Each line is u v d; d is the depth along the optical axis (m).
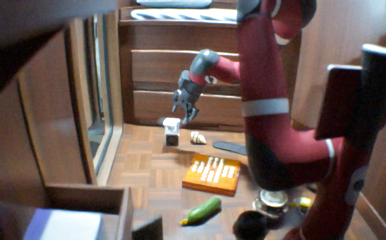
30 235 0.330
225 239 0.760
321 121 0.493
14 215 0.348
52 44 0.515
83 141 0.721
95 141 1.695
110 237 0.425
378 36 0.721
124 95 1.399
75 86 0.651
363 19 0.761
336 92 0.468
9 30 0.100
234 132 1.403
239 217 0.652
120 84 1.298
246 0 0.558
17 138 0.382
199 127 1.427
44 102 0.492
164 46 1.262
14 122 0.373
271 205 0.782
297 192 0.956
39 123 0.469
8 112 0.354
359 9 0.764
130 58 1.307
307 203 0.868
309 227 0.623
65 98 0.611
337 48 0.905
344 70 0.453
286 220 0.824
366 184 0.810
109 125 1.336
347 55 0.868
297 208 0.875
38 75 0.460
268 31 0.540
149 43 1.263
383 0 0.660
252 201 0.919
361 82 0.463
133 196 0.931
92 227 0.365
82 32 1.126
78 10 0.195
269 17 0.545
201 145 1.276
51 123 0.528
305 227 0.641
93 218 0.383
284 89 0.552
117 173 1.051
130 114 1.443
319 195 0.616
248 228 0.616
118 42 1.275
